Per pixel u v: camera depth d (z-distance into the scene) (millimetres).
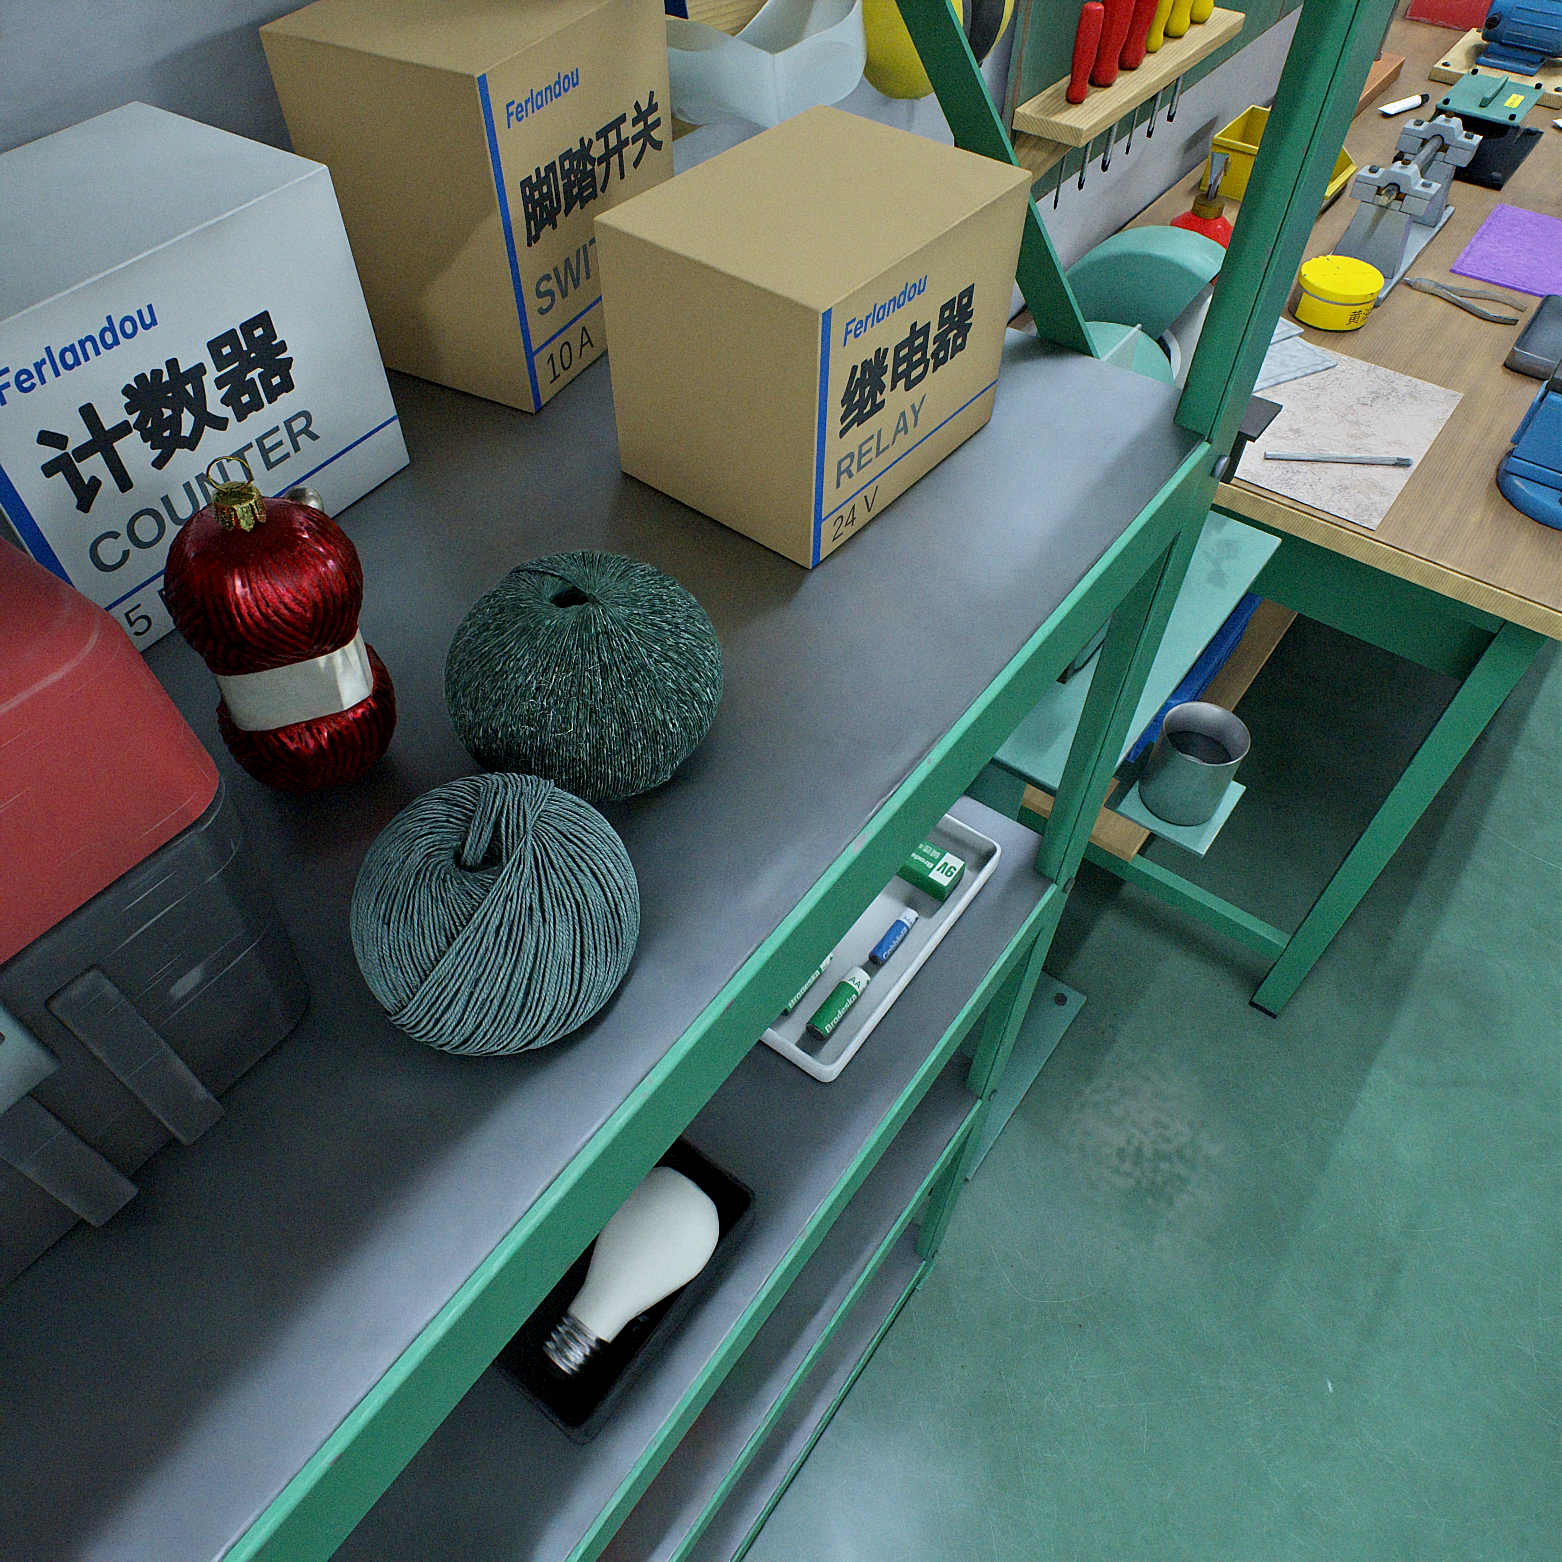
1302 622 2235
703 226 395
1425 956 1760
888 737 386
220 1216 284
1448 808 1944
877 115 959
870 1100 662
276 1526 246
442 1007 284
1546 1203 1522
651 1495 828
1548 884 1846
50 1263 277
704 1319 587
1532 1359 1401
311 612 311
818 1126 652
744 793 370
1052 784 890
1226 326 464
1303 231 449
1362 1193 1529
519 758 339
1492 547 1105
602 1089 306
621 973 311
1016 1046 1649
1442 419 1239
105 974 241
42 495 355
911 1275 1364
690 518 460
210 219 364
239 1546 243
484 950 279
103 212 367
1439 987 1726
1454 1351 1406
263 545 302
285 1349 265
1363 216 1384
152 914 247
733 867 352
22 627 204
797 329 369
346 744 349
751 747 383
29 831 213
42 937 227
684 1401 565
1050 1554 1273
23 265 344
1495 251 1477
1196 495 522
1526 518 1134
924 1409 1363
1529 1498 1309
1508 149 1661
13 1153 243
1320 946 1541
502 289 463
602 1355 573
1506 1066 1646
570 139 460
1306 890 1837
